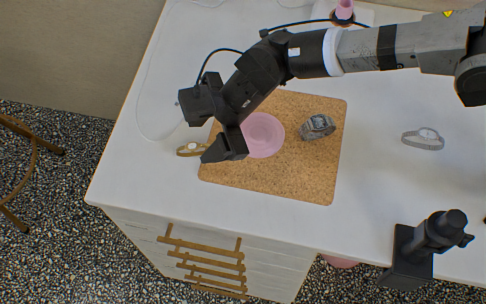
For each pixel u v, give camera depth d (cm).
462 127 78.9
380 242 69.7
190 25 90.6
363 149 77.1
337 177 74.8
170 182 74.8
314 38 51.0
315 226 70.9
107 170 76.0
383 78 83.9
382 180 74.4
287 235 70.3
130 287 141.2
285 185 73.9
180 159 76.7
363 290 139.8
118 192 74.1
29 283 142.1
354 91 82.7
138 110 81.4
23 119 170.2
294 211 72.1
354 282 141.0
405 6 91.9
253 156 76.1
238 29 90.0
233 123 64.4
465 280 67.1
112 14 114.6
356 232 70.4
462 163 75.7
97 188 74.5
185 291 140.4
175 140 78.5
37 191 156.6
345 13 81.0
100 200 73.5
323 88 83.1
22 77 155.2
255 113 80.1
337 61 50.5
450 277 67.3
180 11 92.3
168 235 78.3
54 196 155.7
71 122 169.3
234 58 86.6
